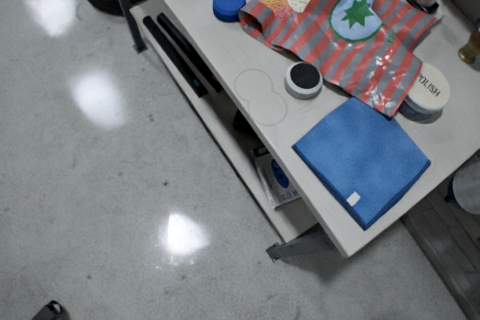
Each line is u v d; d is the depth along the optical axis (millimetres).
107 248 1365
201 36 633
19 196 1412
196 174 1479
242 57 621
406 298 1346
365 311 1326
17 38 1669
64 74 1608
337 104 600
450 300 1346
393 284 1364
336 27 630
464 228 1094
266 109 590
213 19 647
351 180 546
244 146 1207
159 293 1321
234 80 606
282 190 1101
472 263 1139
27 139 1495
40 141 1495
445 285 1364
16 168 1450
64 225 1384
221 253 1381
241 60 619
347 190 540
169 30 1318
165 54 1313
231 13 621
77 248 1358
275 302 1328
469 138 593
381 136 569
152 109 1565
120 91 1588
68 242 1363
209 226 1413
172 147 1512
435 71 569
